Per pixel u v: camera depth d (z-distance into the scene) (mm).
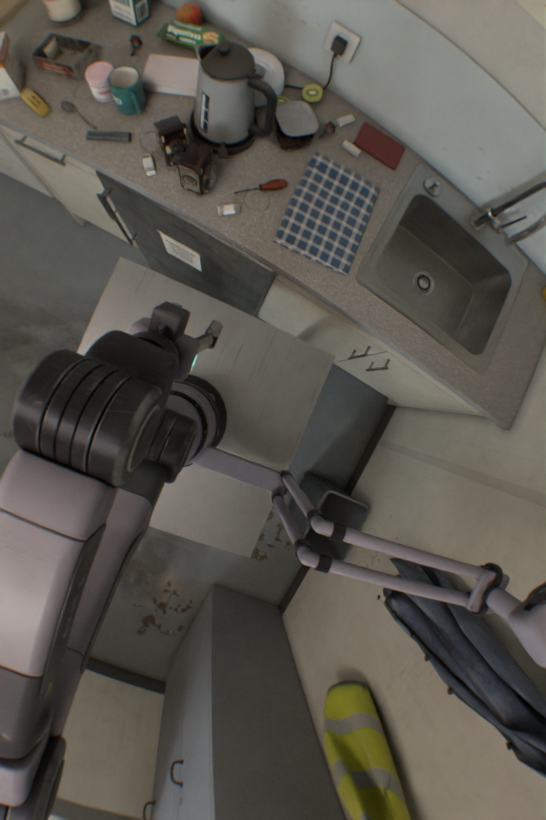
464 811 507
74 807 824
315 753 942
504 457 1001
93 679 1479
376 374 1424
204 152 608
